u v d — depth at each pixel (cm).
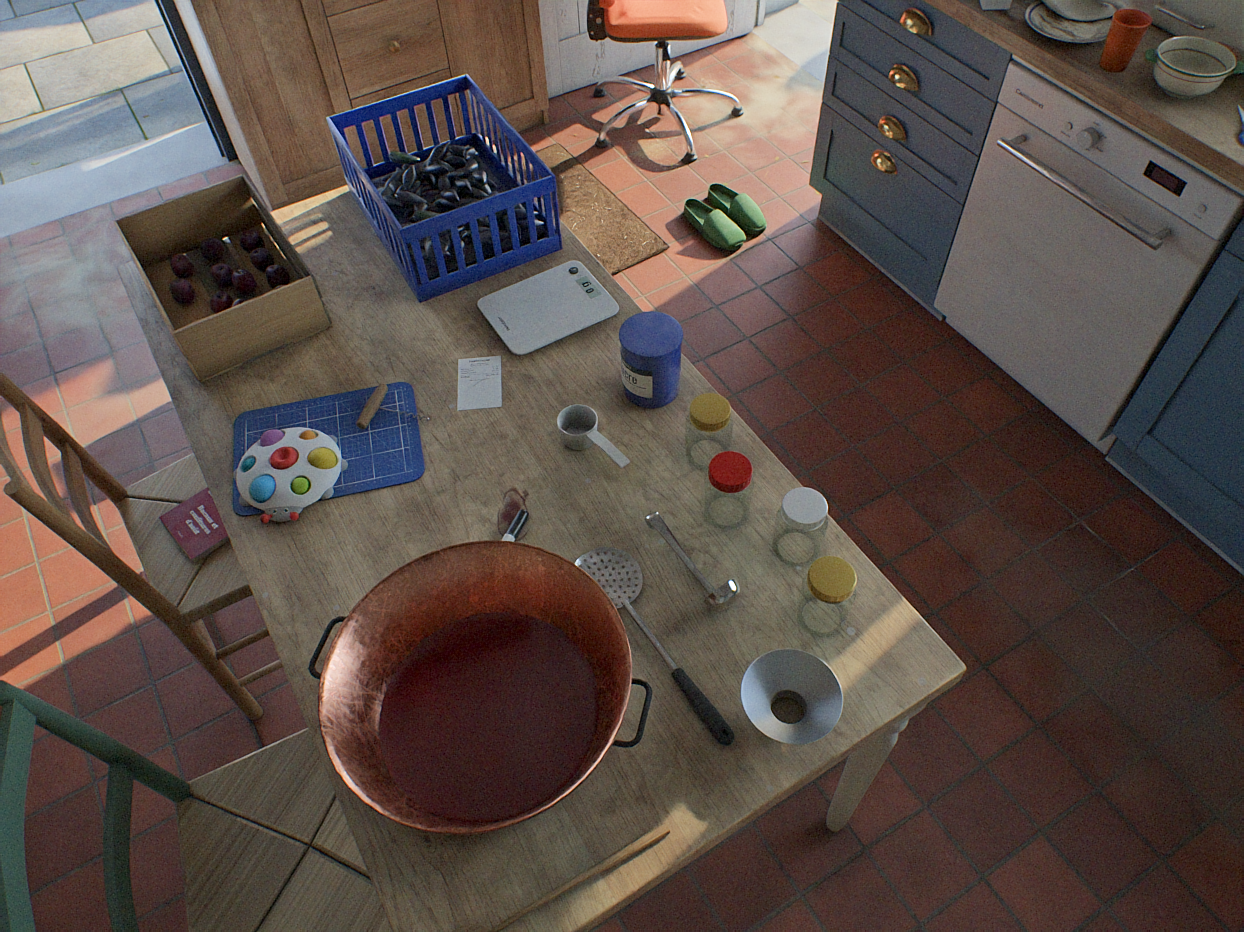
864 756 153.0
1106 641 212.2
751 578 137.0
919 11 224.2
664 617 133.4
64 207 317.3
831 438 249.7
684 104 348.1
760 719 119.2
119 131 344.3
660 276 290.4
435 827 103.2
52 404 262.8
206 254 179.1
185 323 171.5
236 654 214.6
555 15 328.9
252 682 210.3
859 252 295.3
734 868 184.2
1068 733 199.4
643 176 321.7
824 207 301.3
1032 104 206.2
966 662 209.8
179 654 214.9
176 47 301.3
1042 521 232.3
